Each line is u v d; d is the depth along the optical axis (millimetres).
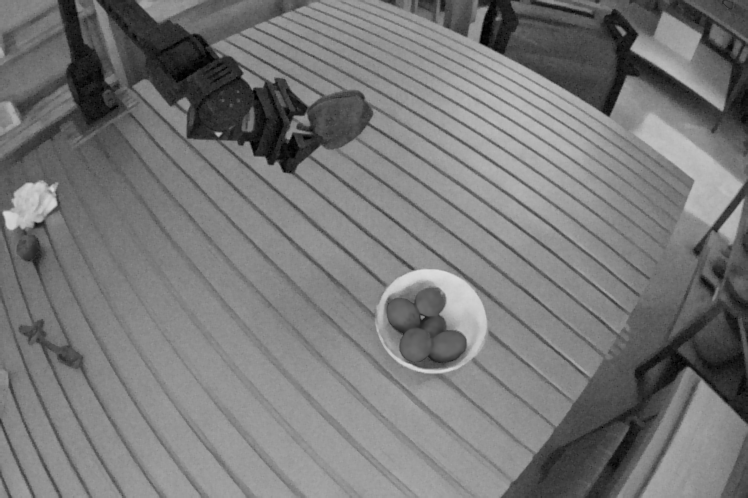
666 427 685
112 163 929
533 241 802
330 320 720
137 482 541
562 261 788
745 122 2736
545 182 891
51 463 536
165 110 1018
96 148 945
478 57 1172
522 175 900
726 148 2461
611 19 1564
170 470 558
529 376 654
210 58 524
